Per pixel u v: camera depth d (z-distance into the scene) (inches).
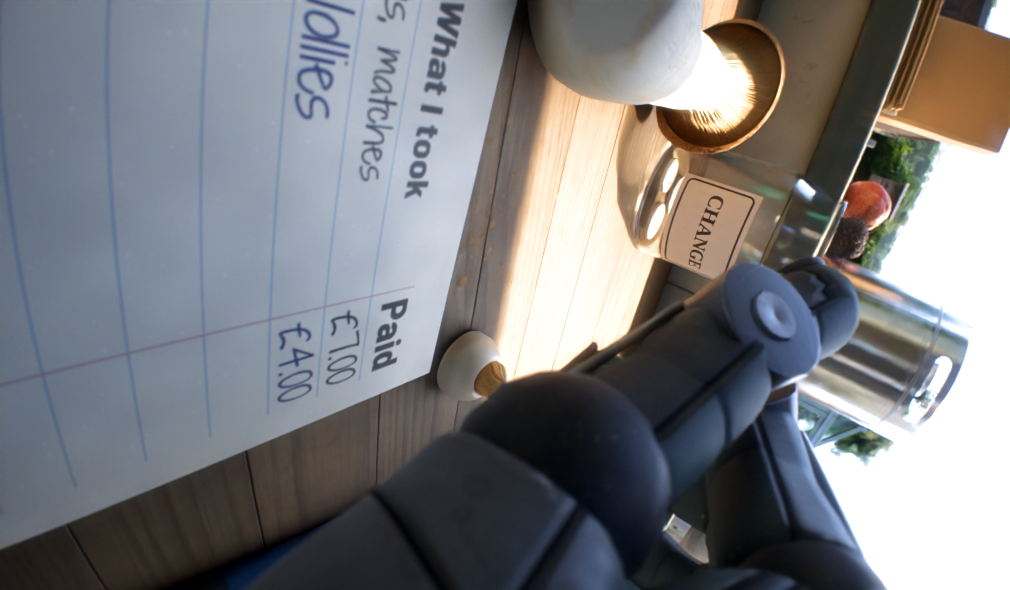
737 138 7.84
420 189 4.49
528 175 6.63
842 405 26.39
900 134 133.71
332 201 3.77
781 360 2.52
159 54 2.35
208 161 2.85
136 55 2.26
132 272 2.77
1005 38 19.33
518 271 7.60
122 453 3.22
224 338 3.54
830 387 26.10
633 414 1.97
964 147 23.36
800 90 12.04
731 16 10.36
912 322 23.42
